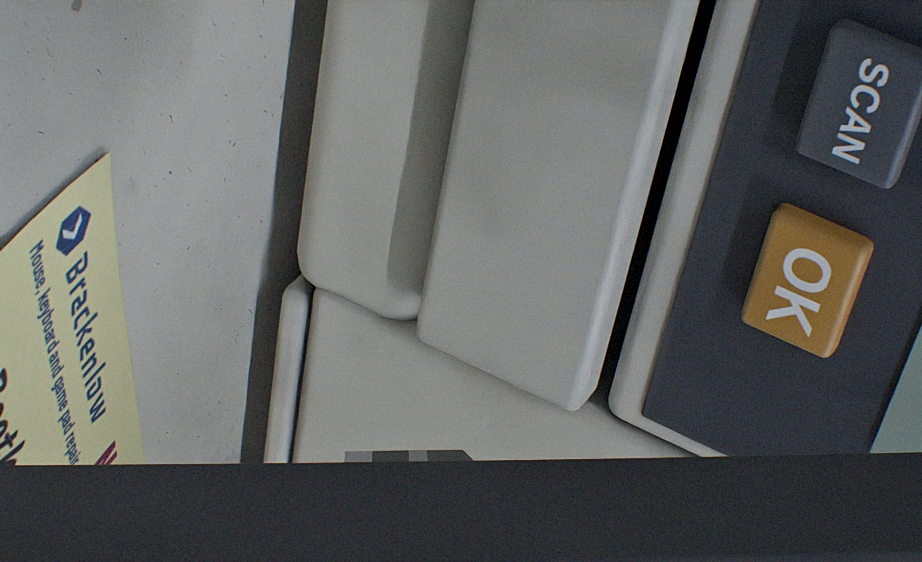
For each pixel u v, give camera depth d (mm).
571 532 116
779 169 214
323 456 283
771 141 213
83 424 241
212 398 279
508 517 120
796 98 208
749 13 206
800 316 219
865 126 202
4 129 196
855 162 205
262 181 262
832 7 200
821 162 208
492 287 240
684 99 324
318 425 279
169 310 252
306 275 266
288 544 114
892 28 197
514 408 257
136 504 122
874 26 198
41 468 131
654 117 215
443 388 262
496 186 231
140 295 242
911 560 112
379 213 251
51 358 226
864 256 211
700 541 115
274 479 128
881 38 197
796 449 234
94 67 207
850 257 212
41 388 226
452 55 232
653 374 240
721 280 227
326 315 266
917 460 132
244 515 120
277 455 288
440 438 267
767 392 232
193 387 271
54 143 206
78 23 200
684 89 327
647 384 242
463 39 231
